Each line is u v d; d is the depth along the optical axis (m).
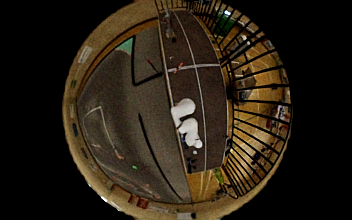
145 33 1.479
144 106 1.863
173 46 0.878
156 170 2.251
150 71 1.711
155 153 2.088
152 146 2.047
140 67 1.702
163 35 0.841
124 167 2.466
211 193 2.708
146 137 1.980
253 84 1.172
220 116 1.006
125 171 2.552
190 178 2.263
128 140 2.088
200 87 0.961
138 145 2.084
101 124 2.123
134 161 2.260
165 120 1.888
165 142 1.993
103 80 1.808
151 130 1.958
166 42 0.868
